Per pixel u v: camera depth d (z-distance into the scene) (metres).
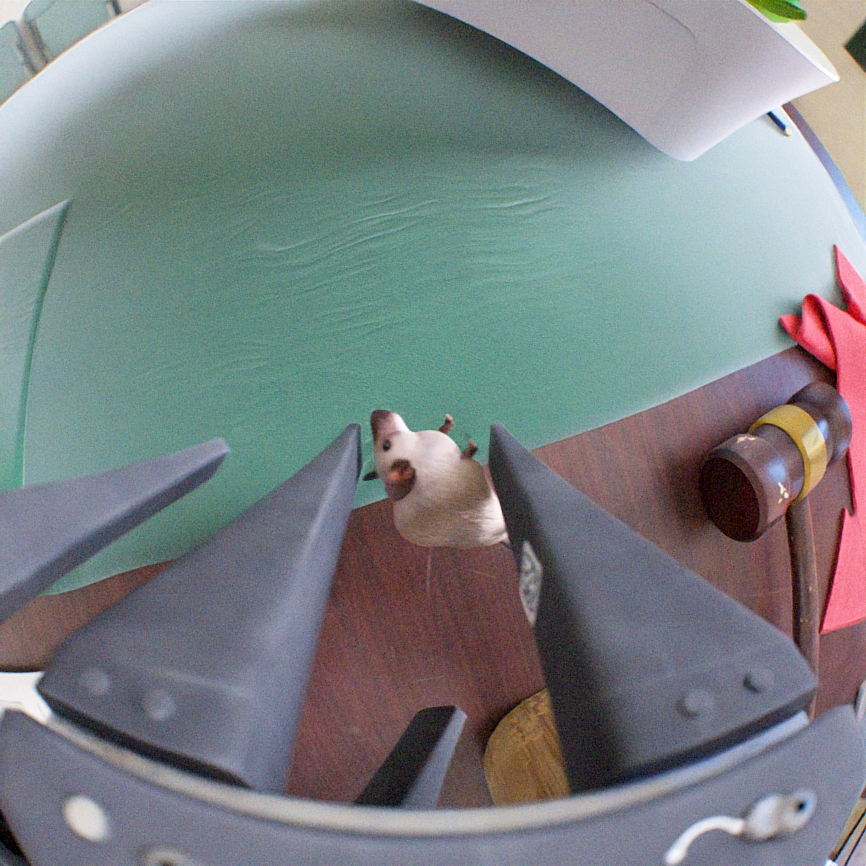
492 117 0.199
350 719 0.164
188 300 0.178
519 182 0.194
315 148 0.190
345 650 0.168
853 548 0.186
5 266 0.171
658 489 0.183
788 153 0.225
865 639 0.184
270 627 0.057
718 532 0.183
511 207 0.192
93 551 0.065
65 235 0.178
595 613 0.060
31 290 0.171
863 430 0.195
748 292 0.198
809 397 0.162
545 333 0.186
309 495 0.096
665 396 0.187
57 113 0.188
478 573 0.175
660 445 0.185
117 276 0.177
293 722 0.056
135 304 0.177
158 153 0.186
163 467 0.075
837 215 0.223
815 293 0.205
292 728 0.055
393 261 0.186
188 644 0.051
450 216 0.190
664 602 0.060
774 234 0.207
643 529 0.181
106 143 0.186
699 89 0.127
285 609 0.062
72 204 0.180
